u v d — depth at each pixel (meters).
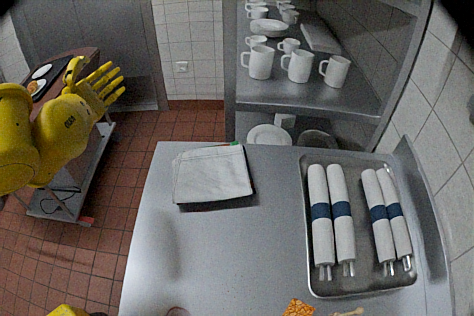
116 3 1.243
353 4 0.681
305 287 0.396
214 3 1.234
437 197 0.391
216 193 0.465
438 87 0.357
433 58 0.349
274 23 0.853
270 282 0.405
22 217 1.414
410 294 0.365
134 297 0.387
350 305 0.371
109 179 1.594
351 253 0.385
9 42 1.218
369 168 0.528
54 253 1.281
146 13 1.268
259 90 0.633
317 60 0.749
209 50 1.527
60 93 0.953
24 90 0.186
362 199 0.486
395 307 0.355
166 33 1.414
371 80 0.677
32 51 1.388
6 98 0.165
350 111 0.594
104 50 1.560
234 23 0.429
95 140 1.506
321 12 1.058
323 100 0.615
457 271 0.292
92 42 1.485
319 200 0.446
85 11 1.250
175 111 1.960
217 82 1.746
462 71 0.266
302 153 0.562
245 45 0.798
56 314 0.750
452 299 0.273
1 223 1.373
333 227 0.453
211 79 1.726
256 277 0.410
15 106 0.175
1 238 1.302
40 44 1.398
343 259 0.387
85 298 1.144
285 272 0.414
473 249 0.259
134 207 1.474
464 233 0.292
